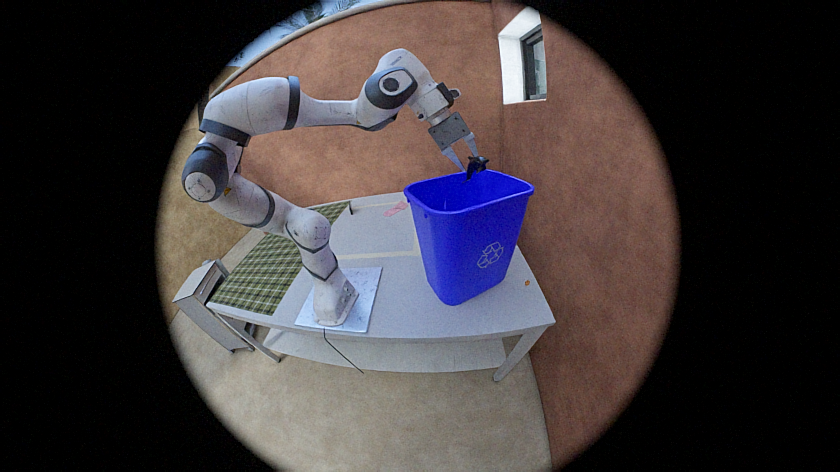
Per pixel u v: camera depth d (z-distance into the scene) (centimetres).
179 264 181.6
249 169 149.9
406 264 84.4
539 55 187.4
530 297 60.6
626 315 36.9
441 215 38.7
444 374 113.2
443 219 40.4
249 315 65.9
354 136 139.1
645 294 29.9
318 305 59.4
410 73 28.2
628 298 37.0
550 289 91.1
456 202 66.0
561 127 61.8
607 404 33.3
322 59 94.6
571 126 55.0
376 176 161.7
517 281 67.7
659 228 25.0
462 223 41.1
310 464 59.0
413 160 152.2
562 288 79.1
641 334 28.8
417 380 111.8
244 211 32.6
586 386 48.6
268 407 87.6
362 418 90.7
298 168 154.5
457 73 105.5
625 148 32.0
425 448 73.4
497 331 53.1
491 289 66.9
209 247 260.8
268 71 91.4
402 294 70.8
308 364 123.2
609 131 36.3
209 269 100.7
